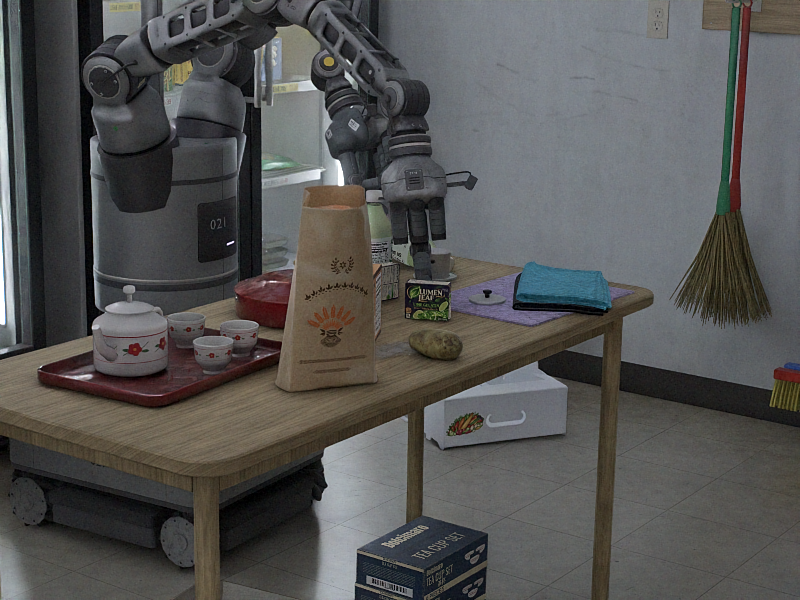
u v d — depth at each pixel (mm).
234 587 2996
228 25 3350
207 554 2322
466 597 3308
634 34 4891
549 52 5080
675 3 4792
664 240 4959
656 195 4947
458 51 5284
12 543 3818
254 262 4987
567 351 5241
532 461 4461
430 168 3012
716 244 4668
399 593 3199
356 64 3088
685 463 4467
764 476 4373
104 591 3557
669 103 4864
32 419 2405
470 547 3288
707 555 3820
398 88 3002
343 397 2529
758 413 4873
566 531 3954
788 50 4610
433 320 3023
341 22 3125
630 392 5127
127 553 3771
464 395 4538
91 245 4435
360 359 2581
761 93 4683
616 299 3217
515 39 5145
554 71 5082
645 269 5018
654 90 4886
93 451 2437
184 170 3643
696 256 4712
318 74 3568
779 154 4684
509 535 3922
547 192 5179
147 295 3699
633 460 4484
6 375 2617
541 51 5096
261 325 2950
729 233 4634
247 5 3275
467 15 5237
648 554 3819
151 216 3654
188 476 2322
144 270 3686
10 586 3575
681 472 4393
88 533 3888
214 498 2307
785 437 4708
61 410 2438
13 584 3586
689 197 4882
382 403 2522
